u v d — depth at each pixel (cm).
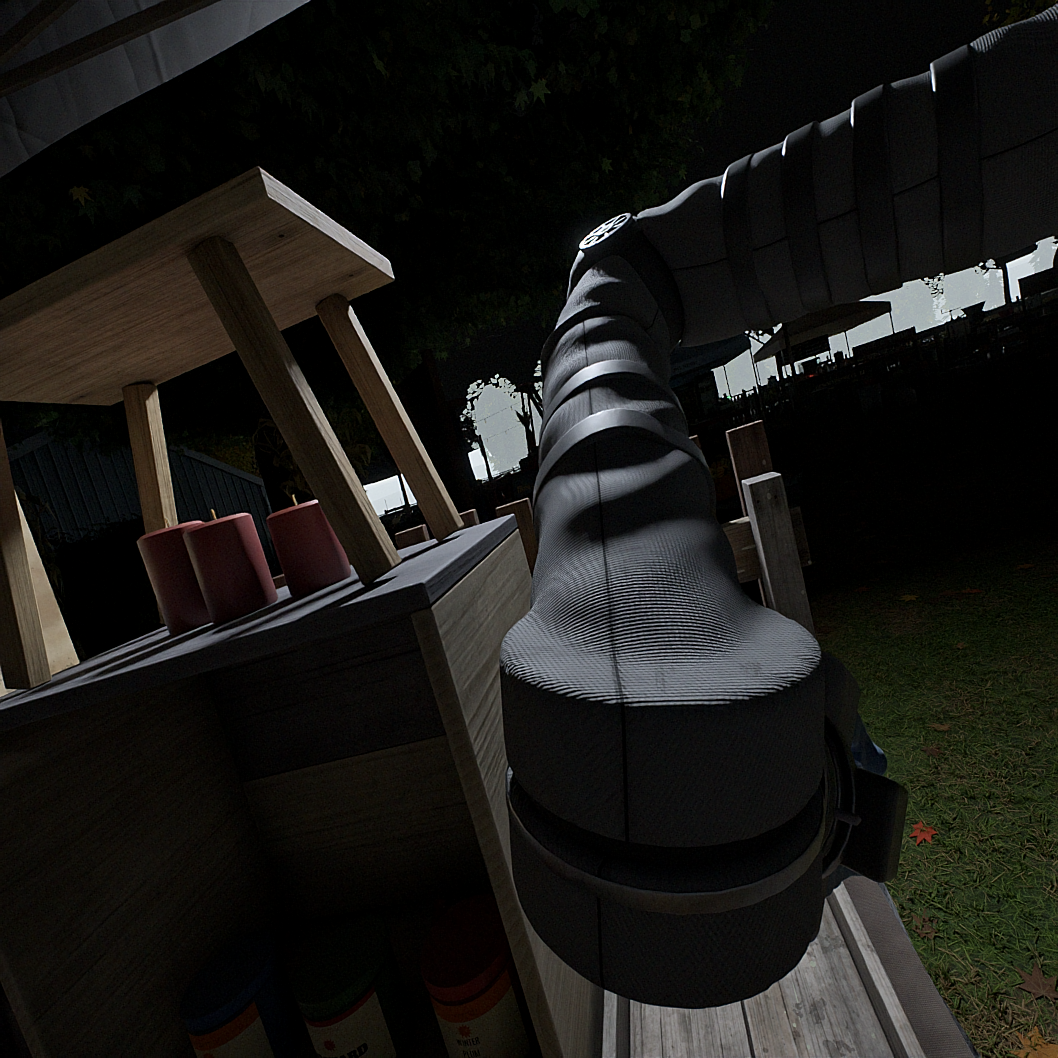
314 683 66.9
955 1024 40.9
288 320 55.2
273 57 234.1
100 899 52.4
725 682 10.4
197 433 666.4
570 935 11.1
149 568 50.6
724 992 10.3
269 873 72.3
